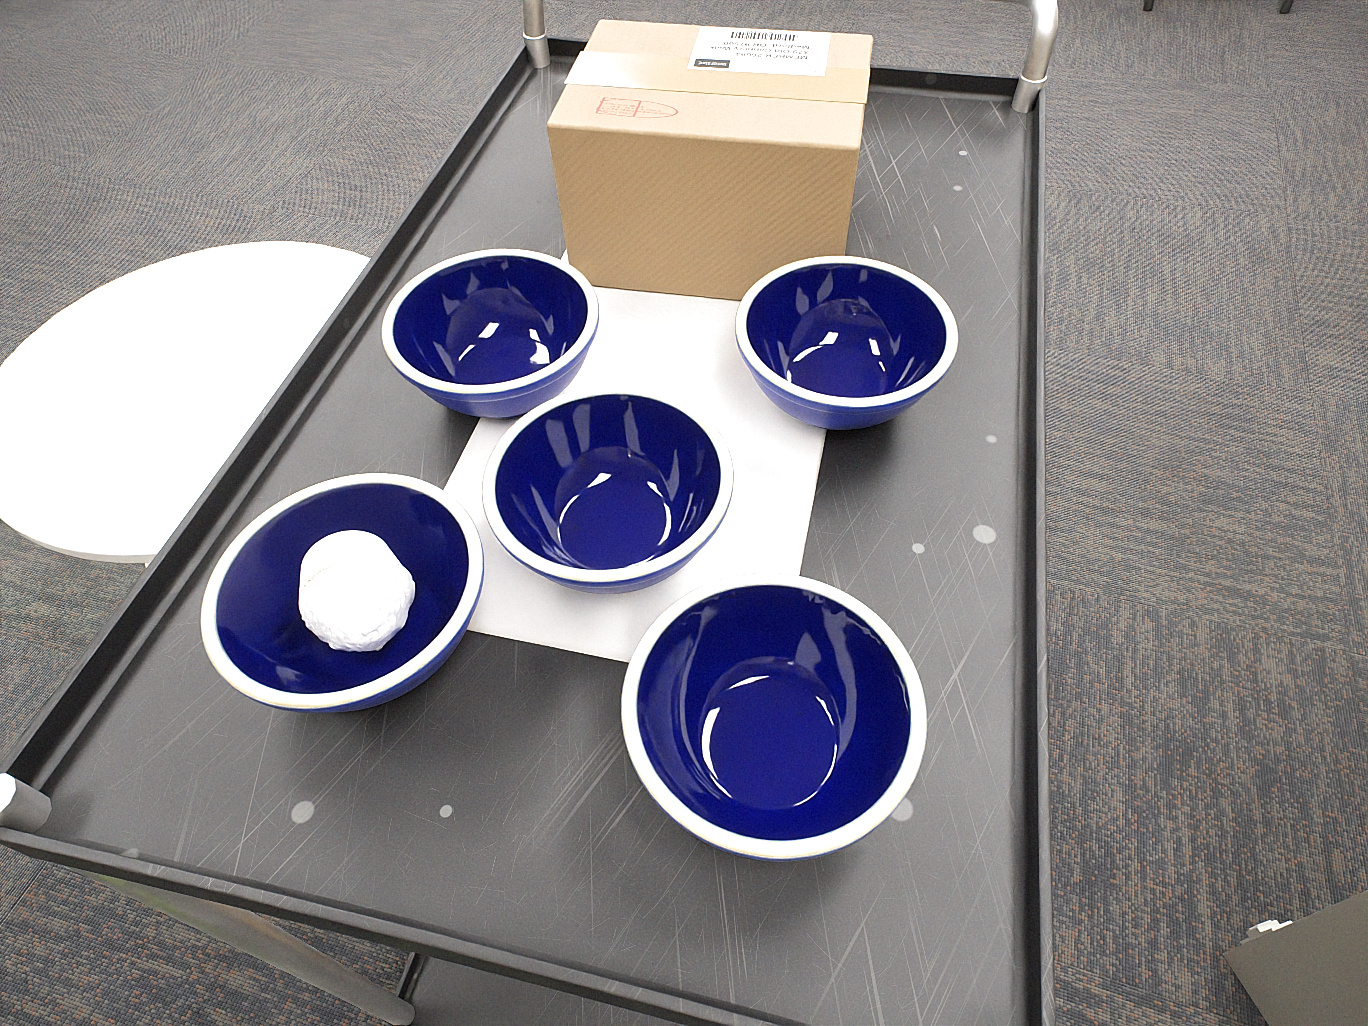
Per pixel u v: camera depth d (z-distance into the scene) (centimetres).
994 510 58.5
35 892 129.6
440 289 65.0
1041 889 42.3
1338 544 159.5
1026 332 68.5
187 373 90.5
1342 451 172.3
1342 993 102.0
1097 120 245.0
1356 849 128.4
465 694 51.4
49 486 81.9
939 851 45.5
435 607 53.2
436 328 65.3
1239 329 193.6
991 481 59.9
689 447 56.0
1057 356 190.3
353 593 47.5
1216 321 195.3
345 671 51.0
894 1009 41.3
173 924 126.3
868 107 89.1
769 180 62.7
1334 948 101.1
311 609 47.9
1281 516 163.5
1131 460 172.4
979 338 68.5
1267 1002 114.7
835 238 65.4
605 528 56.7
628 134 61.9
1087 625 150.8
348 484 52.5
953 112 88.1
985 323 69.5
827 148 60.1
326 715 50.9
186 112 259.6
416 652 51.5
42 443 85.2
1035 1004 40.3
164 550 55.6
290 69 273.9
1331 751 137.0
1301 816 131.3
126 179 239.5
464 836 46.6
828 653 48.5
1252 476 169.2
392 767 48.9
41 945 125.4
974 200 79.2
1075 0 287.1
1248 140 236.6
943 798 47.1
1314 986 105.9
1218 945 121.3
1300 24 271.9
